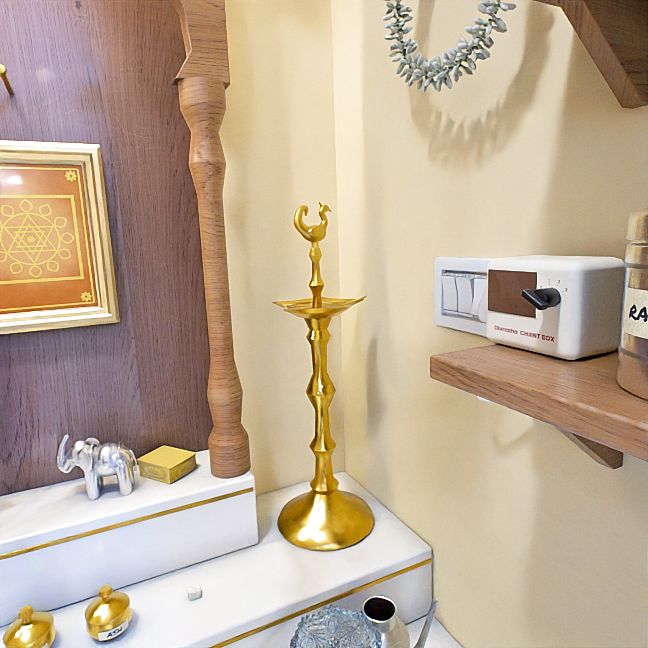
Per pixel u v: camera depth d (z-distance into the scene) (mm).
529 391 302
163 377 735
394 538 713
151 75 669
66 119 632
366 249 768
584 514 461
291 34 762
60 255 640
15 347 643
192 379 756
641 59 353
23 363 650
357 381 845
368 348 797
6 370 642
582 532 465
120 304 693
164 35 669
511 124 487
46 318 638
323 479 736
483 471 581
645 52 354
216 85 604
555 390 294
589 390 292
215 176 625
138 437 732
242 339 799
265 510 799
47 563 584
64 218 635
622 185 394
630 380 281
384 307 739
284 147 783
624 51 344
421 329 661
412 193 646
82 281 656
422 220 633
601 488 442
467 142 545
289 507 768
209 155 616
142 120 672
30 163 609
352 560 668
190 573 654
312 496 742
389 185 692
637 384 275
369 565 656
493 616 593
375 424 804
